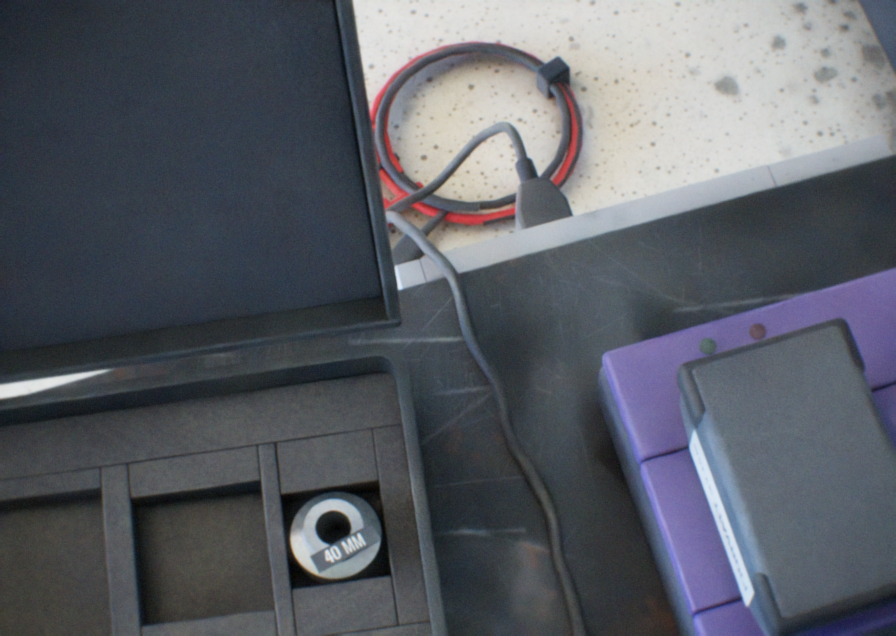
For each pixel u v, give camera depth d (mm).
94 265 703
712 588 684
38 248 690
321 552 708
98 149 652
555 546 742
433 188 947
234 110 646
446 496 761
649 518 717
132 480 736
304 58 631
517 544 749
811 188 822
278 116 652
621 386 725
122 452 741
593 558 745
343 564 714
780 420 665
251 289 728
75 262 700
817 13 1929
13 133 638
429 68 1914
